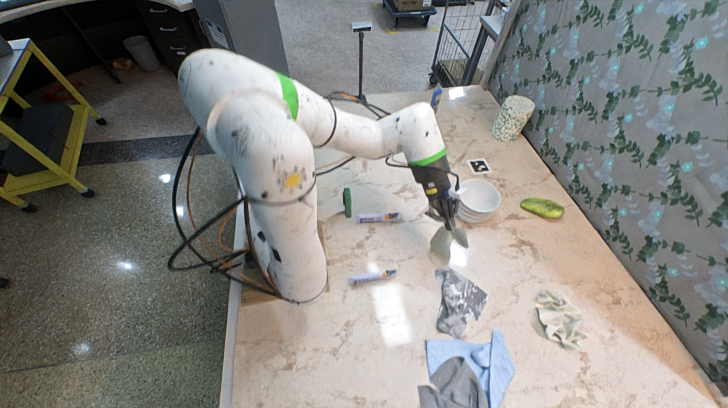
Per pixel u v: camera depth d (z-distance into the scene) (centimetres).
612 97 91.0
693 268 76.0
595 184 101.1
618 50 87.0
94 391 135.5
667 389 74.1
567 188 112.2
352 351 78.2
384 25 374.2
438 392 71.4
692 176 73.9
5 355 143.8
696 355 78.1
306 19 381.4
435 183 72.0
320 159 121.1
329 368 75.7
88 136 239.9
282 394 72.2
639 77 82.8
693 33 69.8
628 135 87.5
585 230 102.3
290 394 72.2
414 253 95.9
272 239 45.1
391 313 84.3
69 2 221.2
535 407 71.4
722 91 66.4
